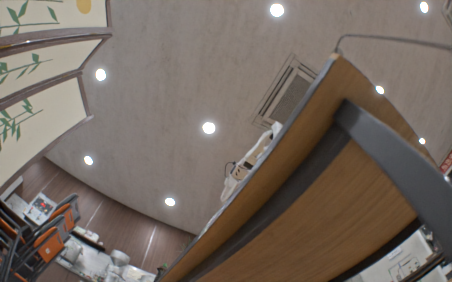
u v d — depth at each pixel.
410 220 0.442
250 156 0.627
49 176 2.538
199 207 3.034
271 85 2.059
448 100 1.960
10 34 0.338
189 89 2.142
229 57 1.968
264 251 0.468
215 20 1.786
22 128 0.665
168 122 2.339
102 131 2.428
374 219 0.416
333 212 0.390
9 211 0.547
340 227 0.422
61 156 2.705
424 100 2.022
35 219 1.662
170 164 2.638
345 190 0.357
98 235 2.381
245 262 0.503
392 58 1.817
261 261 0.499
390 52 1.786
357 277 3.044
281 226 0.410
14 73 0.482
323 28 1.761
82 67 1.116
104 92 2.159
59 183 2.592
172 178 2.758
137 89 2.145
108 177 2.839
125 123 2.360
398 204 0.392
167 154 2.561
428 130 2.252
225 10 1.734
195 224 3.268
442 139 2.320
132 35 1.844
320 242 0.453
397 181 0.134
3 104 0.523
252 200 0.369
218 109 2.246
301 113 0.282
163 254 2.756
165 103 2.224
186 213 3.127
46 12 0.484
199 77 2.076
